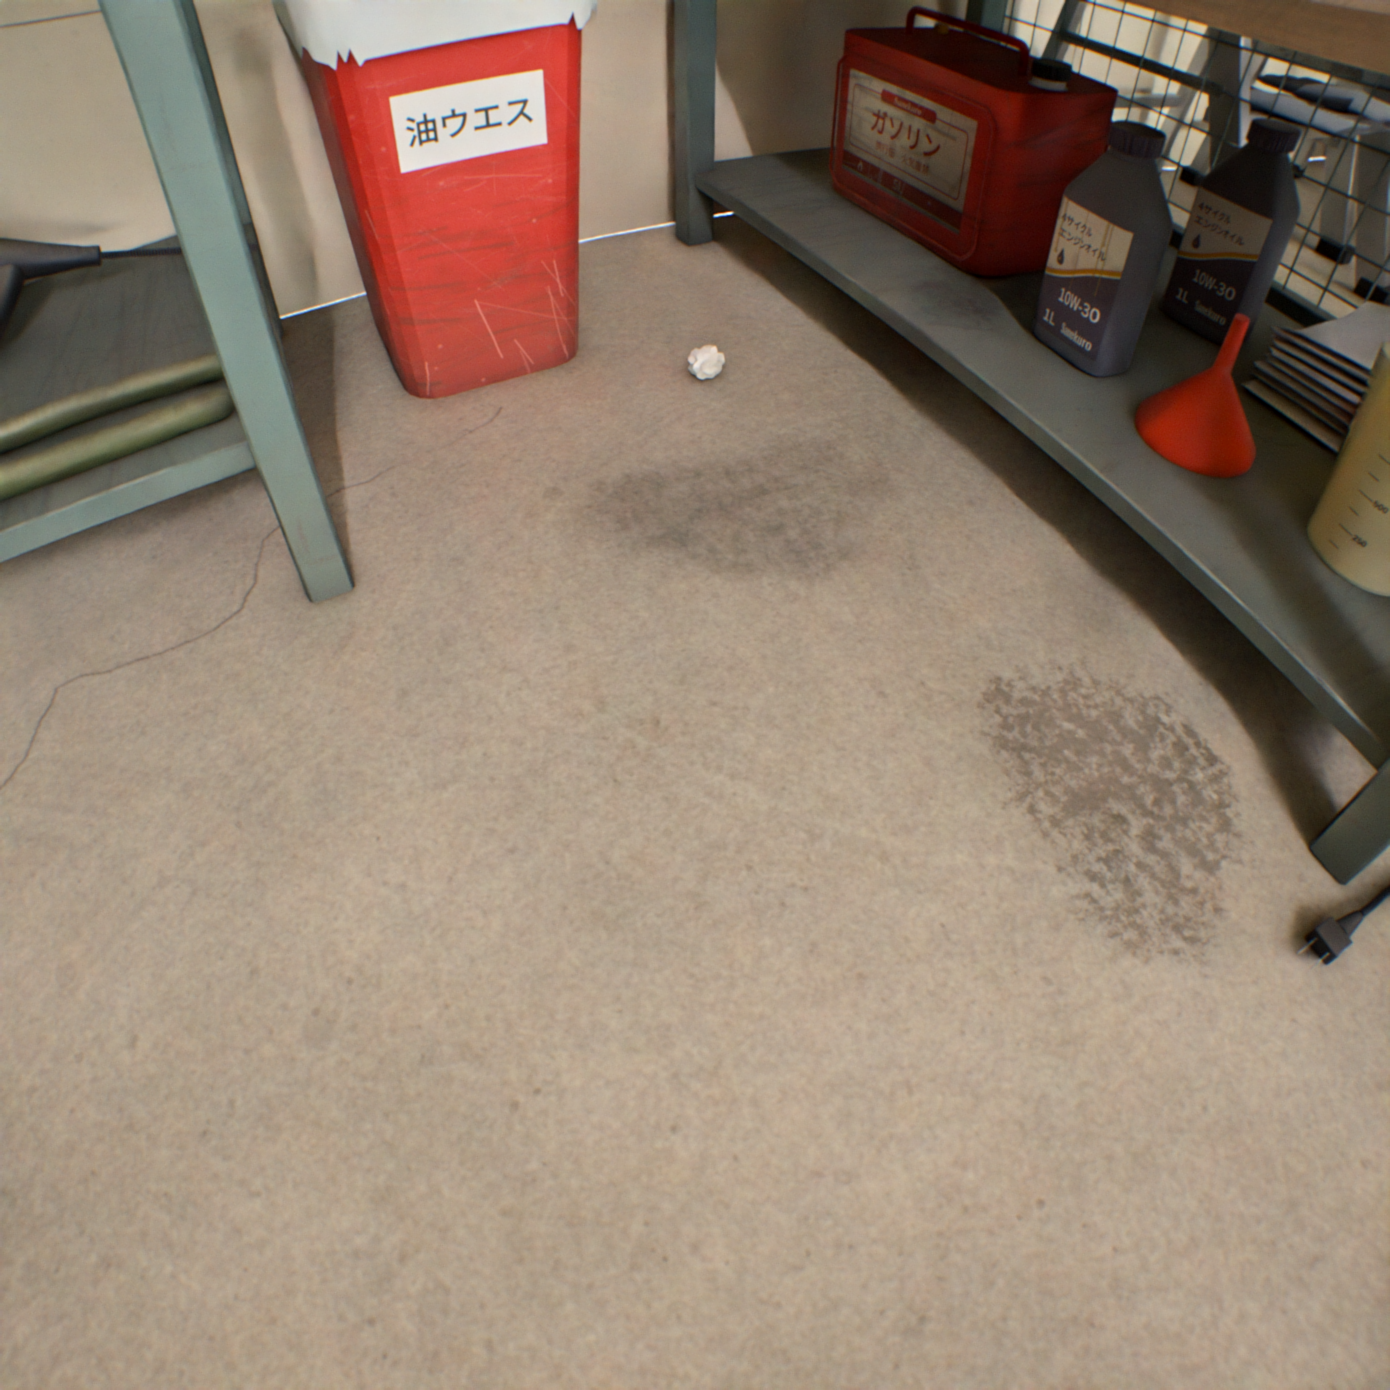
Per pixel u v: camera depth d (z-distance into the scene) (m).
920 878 0.559
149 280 0.827
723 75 1.072
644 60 1.017
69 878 0.557
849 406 0.897
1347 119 0.970
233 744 0.632
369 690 0.664
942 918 0.541
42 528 0.577
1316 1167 0.422
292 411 0.595
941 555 0.752
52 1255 0.400
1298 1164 0.424
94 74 0.767
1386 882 0.537
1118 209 0.643
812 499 0.799
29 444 0.635
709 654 0.682
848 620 0.703
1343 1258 0.391
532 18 0.648
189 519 0.804
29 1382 0.363
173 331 0.742
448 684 0.667
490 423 0.884
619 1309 0.400
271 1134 0.455
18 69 0.734
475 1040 0.496
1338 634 0.549
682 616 0.708
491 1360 0.382
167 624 0.713
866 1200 0.434
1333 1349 0.365
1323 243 1.246
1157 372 0.765
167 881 0.558
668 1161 0.451
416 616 0.712
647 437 0.863
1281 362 0.710
